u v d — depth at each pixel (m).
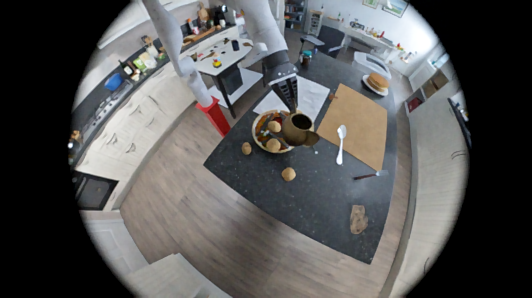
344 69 0.775
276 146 0.401
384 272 0.779
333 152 0.489
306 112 0.579
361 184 0.426
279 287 0.839
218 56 1.050
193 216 1.149
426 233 0.639
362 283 0.769
